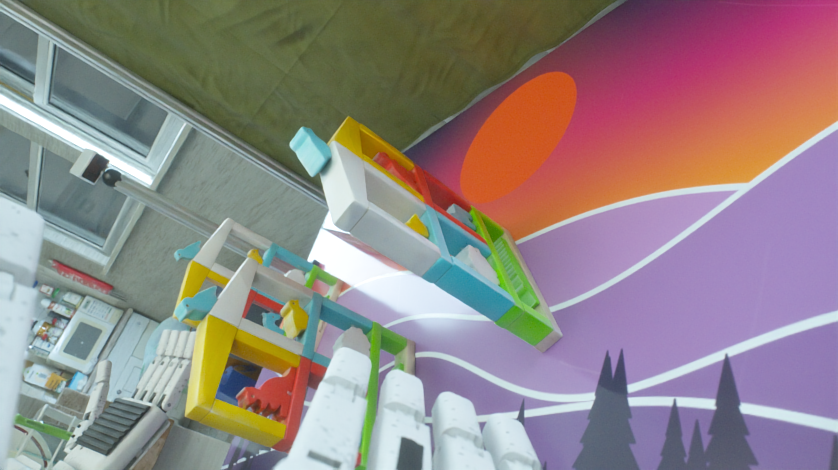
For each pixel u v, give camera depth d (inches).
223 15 27.61
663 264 13.02
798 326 9.83
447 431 6.33
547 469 12.73
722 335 10.93
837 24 12.36
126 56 32.56
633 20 19.49
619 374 12.46
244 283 16.79
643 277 13.31
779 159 11.87
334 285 29.44
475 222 17.32
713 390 10.51
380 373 21.42
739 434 9.72
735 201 12.26
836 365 9.02
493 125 24.48
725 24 15.45
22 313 3.72
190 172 82.12
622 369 12.46
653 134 15.61
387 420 5.72
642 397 11.69
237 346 15.63
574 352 13.90
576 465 12.15
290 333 17.20
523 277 16.20
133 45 31.03
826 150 11.08
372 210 11.71
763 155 12.26
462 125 27.38
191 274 25.25
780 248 10.85
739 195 12.25
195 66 31.65
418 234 12.55
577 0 21.57
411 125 31.13
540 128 20.98
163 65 31.86
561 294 15.37
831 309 9.52
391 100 29.84
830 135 11.17
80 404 53.20
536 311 14.39
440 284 12.99
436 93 28.01
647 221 14.13
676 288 12.38
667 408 11.10
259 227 92.02
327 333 27.92
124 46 31.51
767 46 13.76
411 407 6.30
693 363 11.13
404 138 31.97
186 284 25.03
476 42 24.52
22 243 4.44
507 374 15.50
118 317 160.89
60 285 158.26
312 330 17.43
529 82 23.74
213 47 29.63
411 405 6.35
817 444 8.68
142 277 132.14
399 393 6.55
